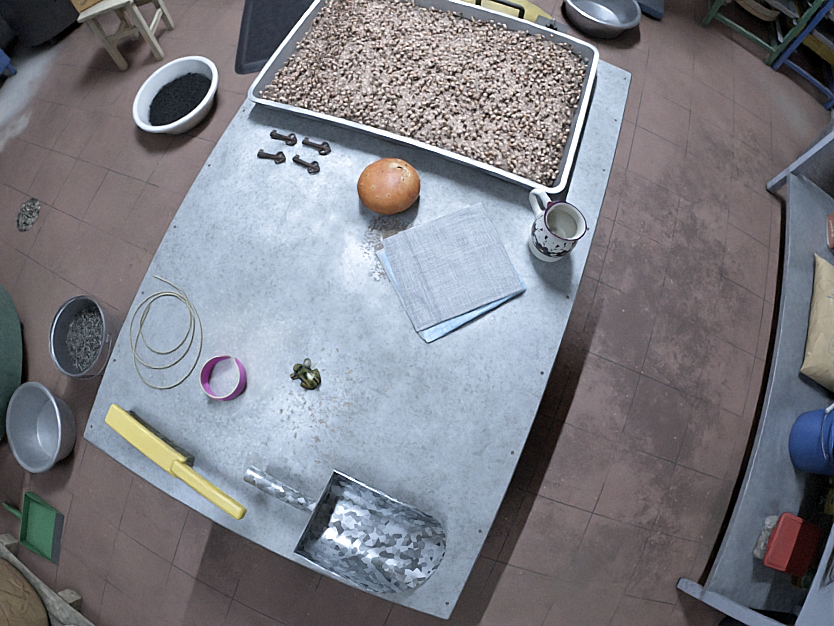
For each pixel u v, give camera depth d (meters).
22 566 1.202
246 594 1.352
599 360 1.540
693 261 1.624
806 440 1.184
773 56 1.810
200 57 1.636
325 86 0.809
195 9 1.866
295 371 0.688
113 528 1.375
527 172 0.779
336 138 0.802
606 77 0.851
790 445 1.272
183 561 1.366
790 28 1.728
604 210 1.653
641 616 1.350
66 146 1.695
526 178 0.775
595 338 1.555
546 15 1.117
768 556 1.104
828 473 1.089
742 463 1.467
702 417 1.503
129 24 1.709
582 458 1.473
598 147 0.811
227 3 1.869
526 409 0.713
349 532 0.668
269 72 0.796
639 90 1.787
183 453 0.669
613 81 0.849
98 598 1.306
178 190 1.642
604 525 1.426
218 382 0.711
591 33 1.829
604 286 1.593
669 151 1.723
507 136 0.794
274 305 0.738
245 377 0.701
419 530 0.669
